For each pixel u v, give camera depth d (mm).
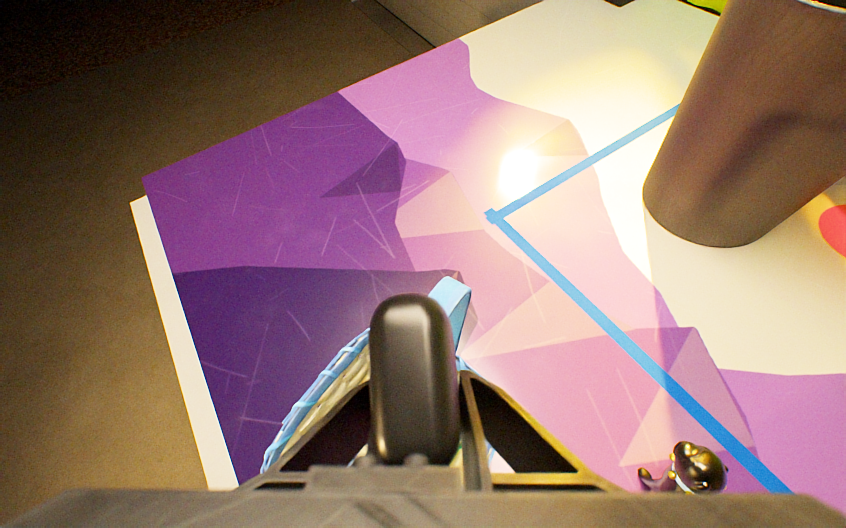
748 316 452
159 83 2456
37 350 1473
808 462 370
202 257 574
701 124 396
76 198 1928
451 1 2013
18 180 2048
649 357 436
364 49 2458
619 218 545
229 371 473
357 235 571
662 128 636
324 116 736
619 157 609
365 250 554
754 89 331
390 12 2683
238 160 688
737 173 396
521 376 438
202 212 625
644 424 400
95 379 1387
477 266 523
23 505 1181
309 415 338
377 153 665
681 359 432
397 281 521
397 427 72
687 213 479
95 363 1421
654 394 415
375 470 56
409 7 2418
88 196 1928
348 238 569
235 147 709
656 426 398
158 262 580
